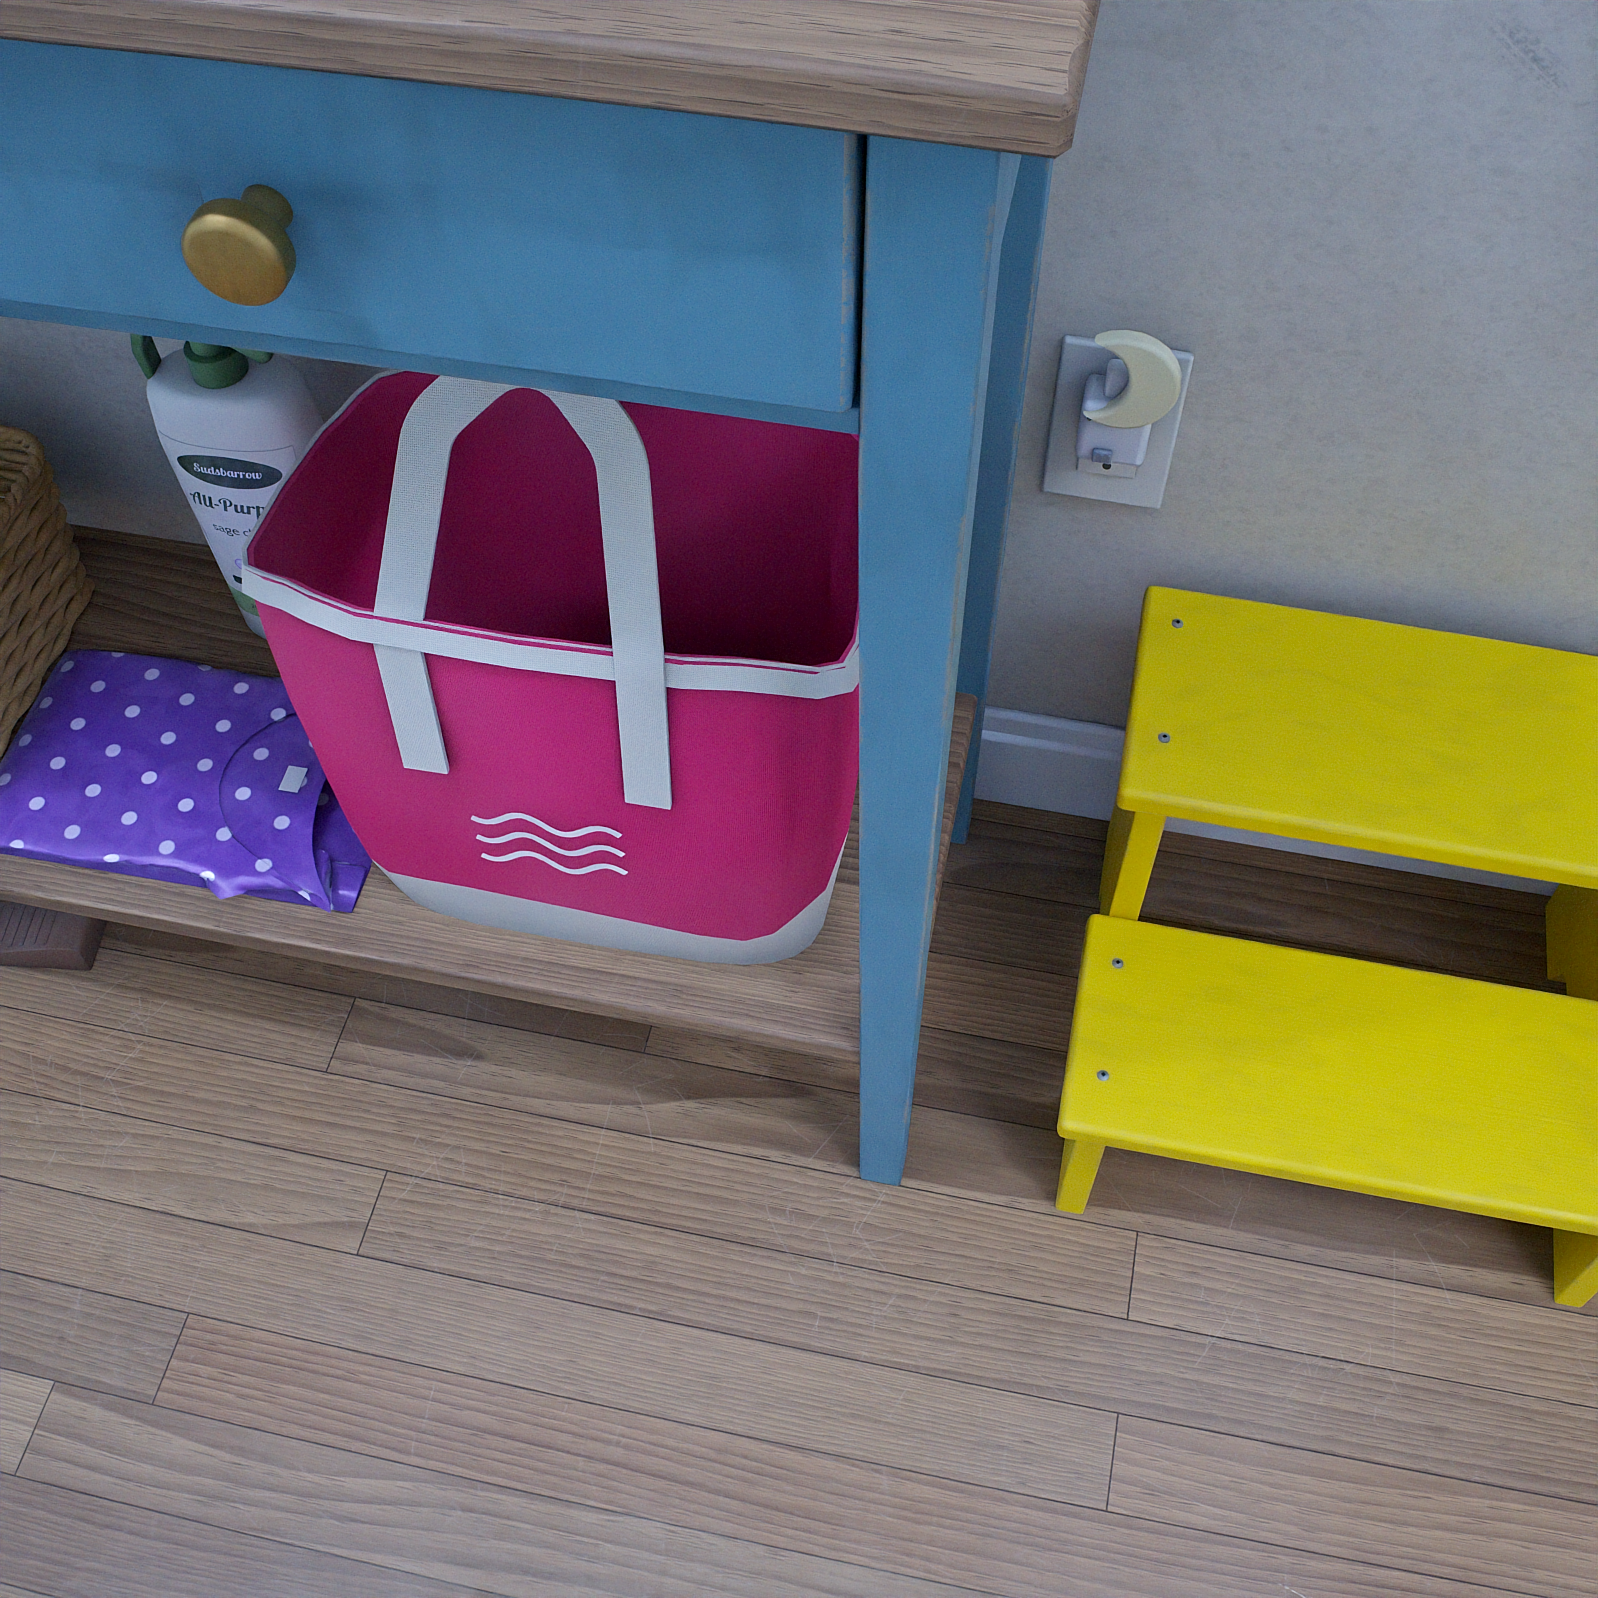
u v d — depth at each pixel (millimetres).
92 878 1039
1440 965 1200
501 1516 999
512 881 956
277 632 834
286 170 542
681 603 1004
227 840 1032
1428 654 1019
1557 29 752
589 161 516
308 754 1069
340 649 813
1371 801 960
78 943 1182
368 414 897
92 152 551
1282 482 995
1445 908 1226
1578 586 1010
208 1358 1051
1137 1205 1104
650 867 899
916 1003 908
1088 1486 1007
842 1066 1160
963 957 1206
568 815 871
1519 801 960
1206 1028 1028
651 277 547
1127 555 1068
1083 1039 1025
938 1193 1109
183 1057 1165
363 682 824
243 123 530
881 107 466
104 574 1176
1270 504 1010
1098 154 852
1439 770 972
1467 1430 1022
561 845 898
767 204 516
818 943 1012
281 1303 1070
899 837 783
